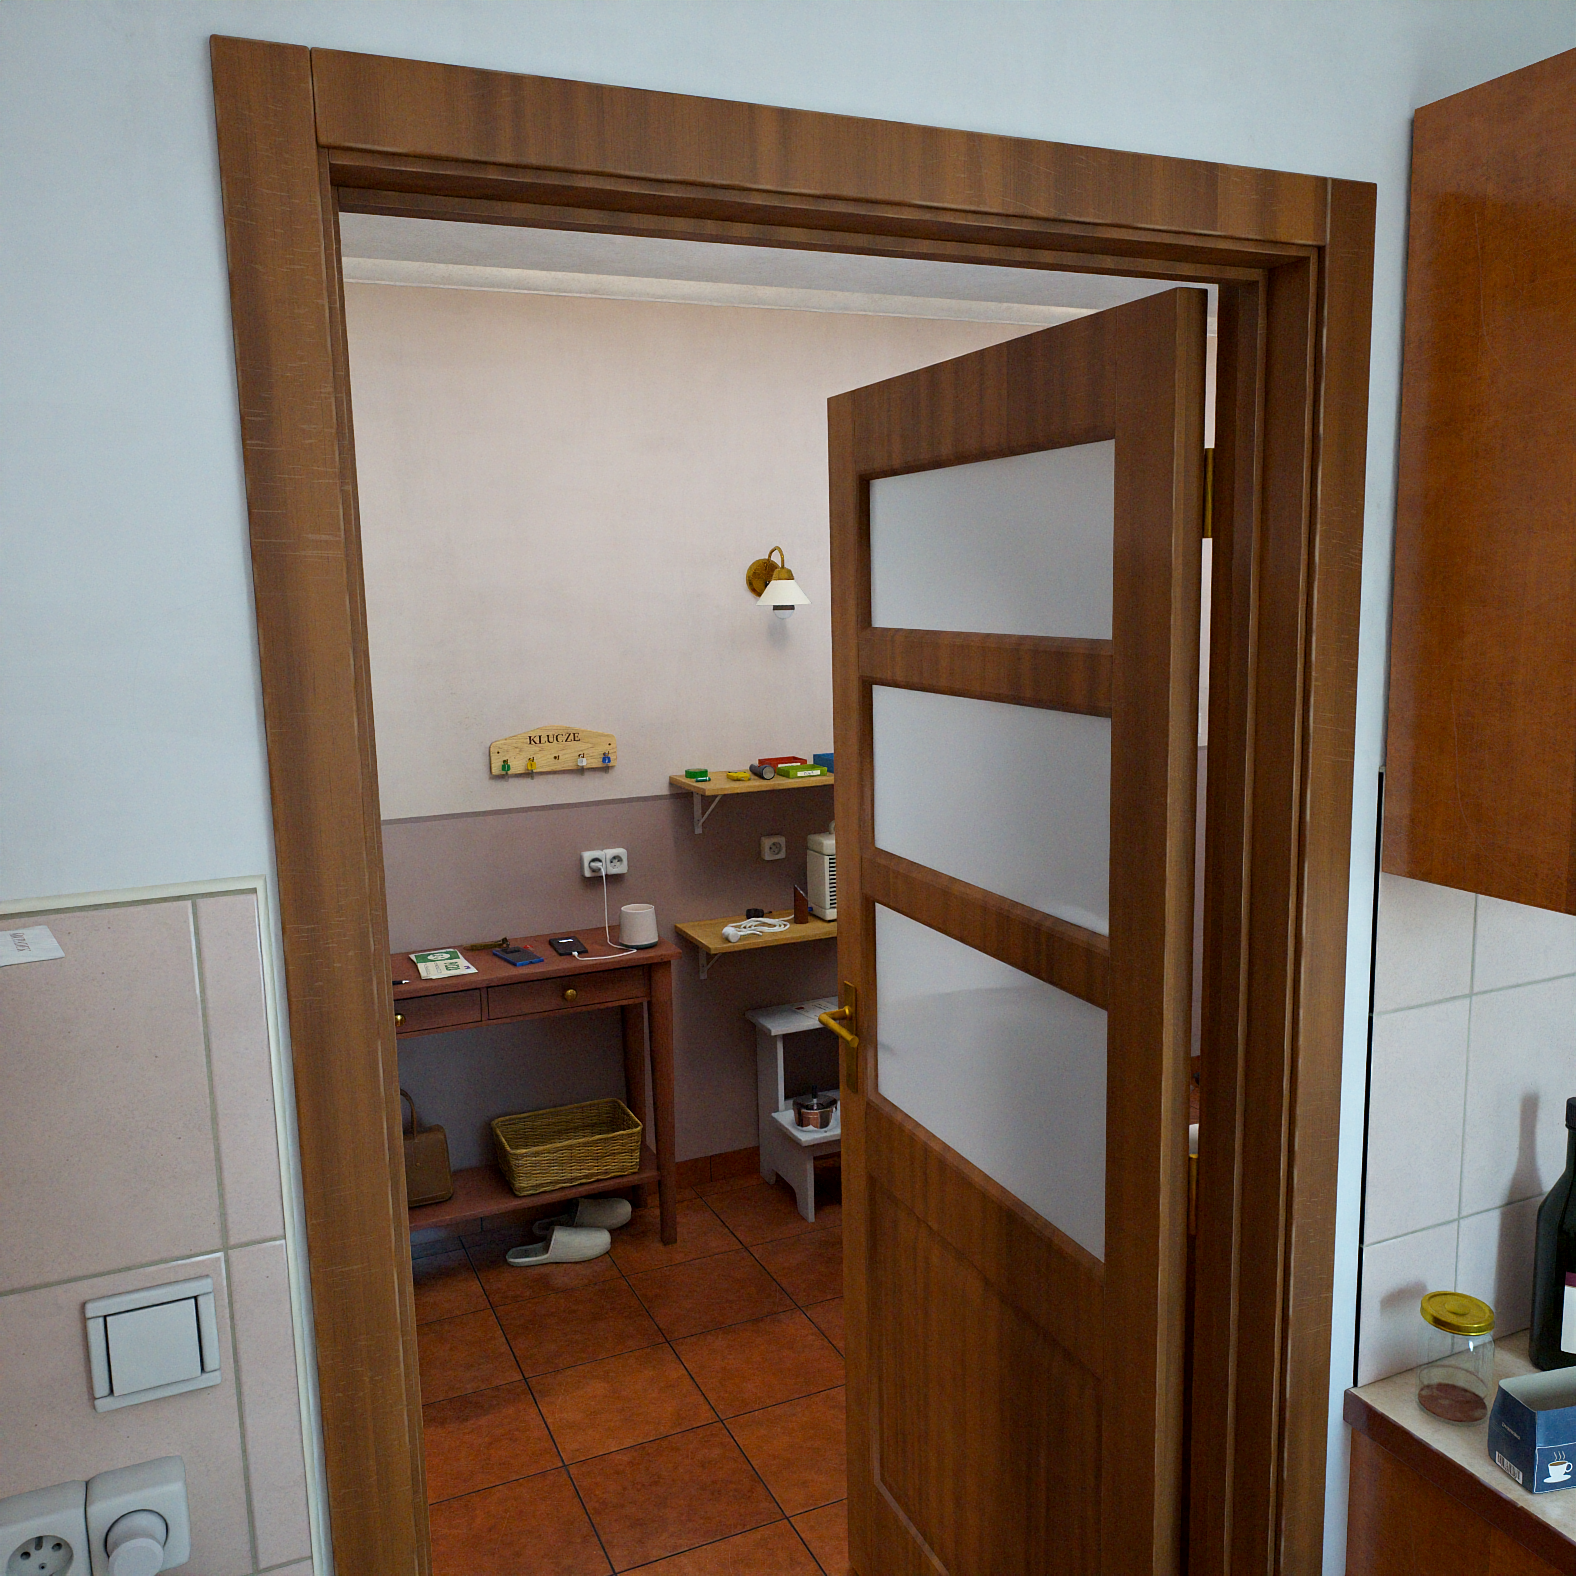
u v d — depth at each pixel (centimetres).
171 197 87.0
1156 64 115.7
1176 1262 151.5
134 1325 93.2
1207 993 146.2
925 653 189.5
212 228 88.2
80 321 85.9
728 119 100.0
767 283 362.5
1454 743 128.6
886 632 201.4
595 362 354.6
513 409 347.6
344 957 96.4
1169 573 139.6
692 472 369.2
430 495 342.0
